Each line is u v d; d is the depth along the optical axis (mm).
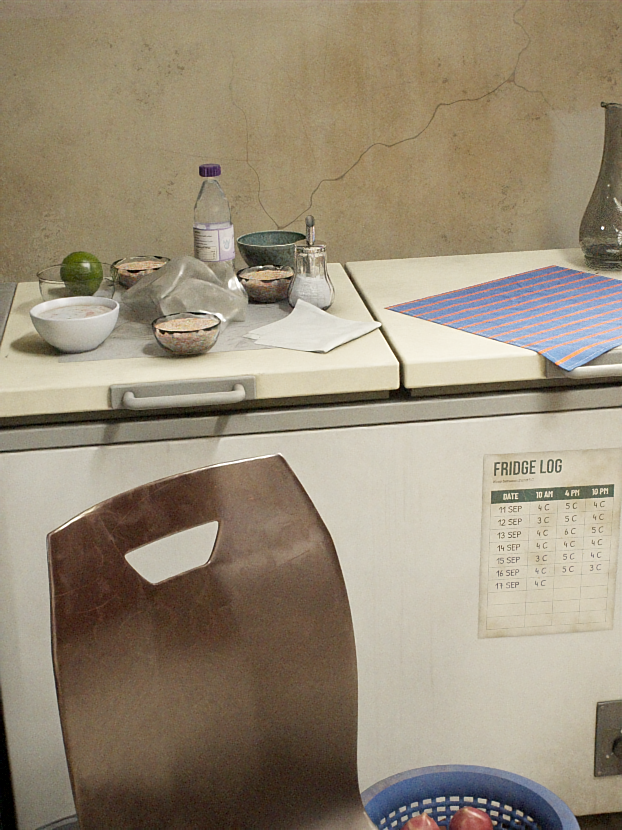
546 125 2664
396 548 2157
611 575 2214
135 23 2520
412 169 2662
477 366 2070
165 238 2649
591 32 2619
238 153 2615
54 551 1511
